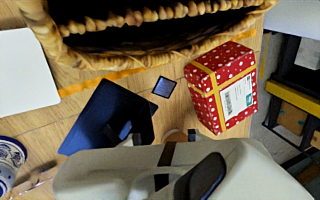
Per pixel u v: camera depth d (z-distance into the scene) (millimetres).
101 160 194
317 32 1209
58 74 391
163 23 399
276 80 1966
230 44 490
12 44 323
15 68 341
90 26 233
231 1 290
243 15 348
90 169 183
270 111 2293
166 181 148
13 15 320
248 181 78
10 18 320
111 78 438
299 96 1707
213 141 207
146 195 158
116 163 188
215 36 354
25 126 414
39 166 472
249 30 524
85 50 305
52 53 230
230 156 85
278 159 3003
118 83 451
